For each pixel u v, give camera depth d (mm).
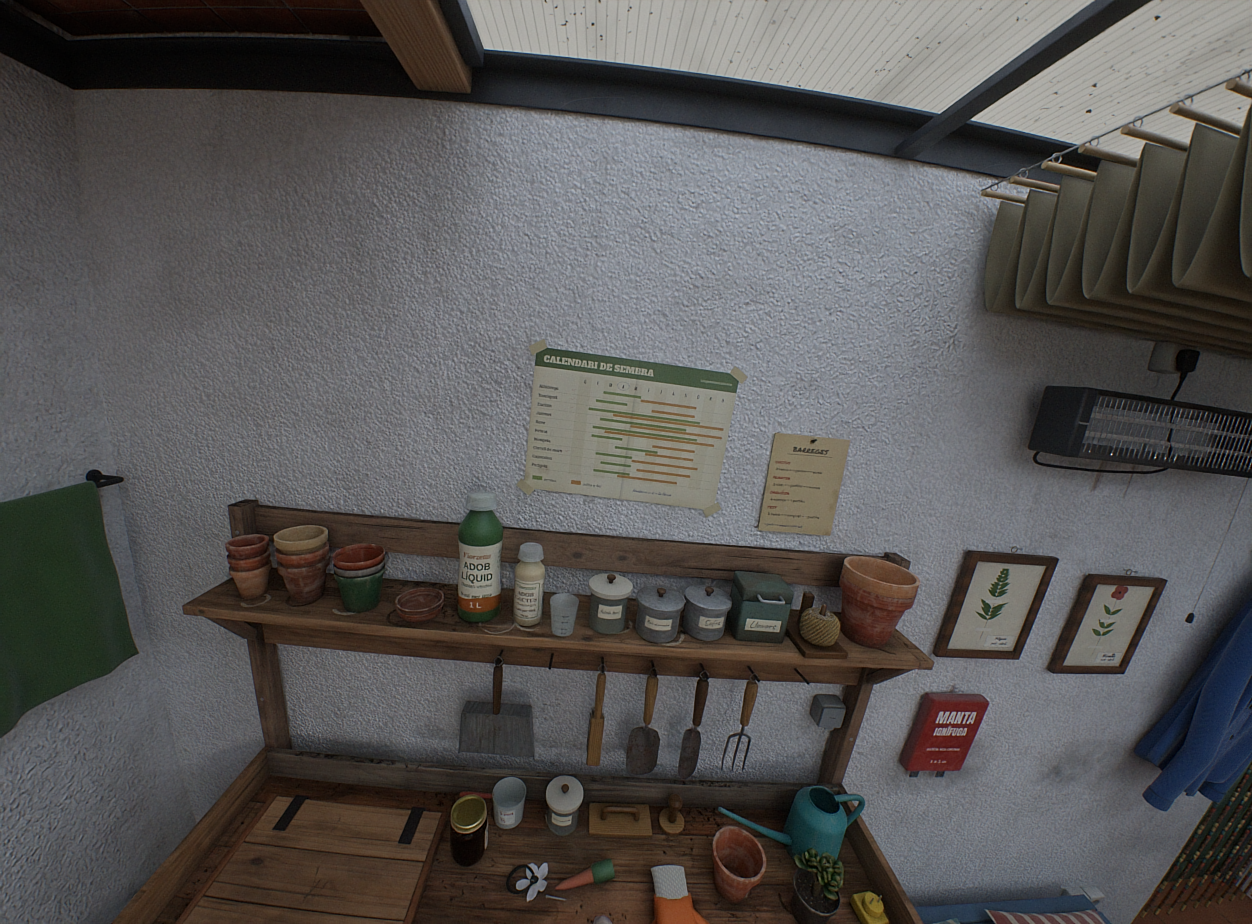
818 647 798
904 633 1004
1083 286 601
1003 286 746
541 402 855
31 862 711
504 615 834
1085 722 1092
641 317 822
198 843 770
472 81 713
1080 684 1059
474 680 1012
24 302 679
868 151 750
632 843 924
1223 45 449
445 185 760
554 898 800
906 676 1035
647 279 806
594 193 768
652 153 754
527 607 793
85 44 644
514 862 862
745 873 859
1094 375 863
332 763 969
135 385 831
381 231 775
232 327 809
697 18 575
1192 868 1557
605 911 790
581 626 823
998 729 1086
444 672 1004
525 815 964
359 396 847
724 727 1058
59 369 748
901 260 804
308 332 815
